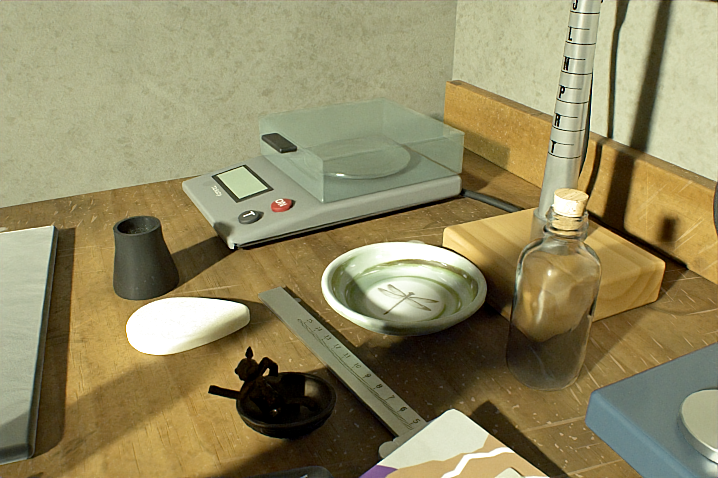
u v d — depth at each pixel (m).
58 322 0.374
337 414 0.306
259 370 0.288
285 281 0.417
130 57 0.539
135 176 0.584
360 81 0.641
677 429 0.265
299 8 0.584
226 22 0.561
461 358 0.345
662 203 0.439
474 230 0.416
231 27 0.565
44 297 0.382
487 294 0.387
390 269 0.409
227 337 0.362
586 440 0.290
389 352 0.349
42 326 0.356
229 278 0.420
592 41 0.337
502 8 0.587
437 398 0.316
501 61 0.604
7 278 0.401
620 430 0.274
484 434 0.277
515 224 0.424
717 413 0.264
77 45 0.517
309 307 0.389
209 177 0.535
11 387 0.308
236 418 0.303
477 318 0.379
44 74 0.516
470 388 0.323
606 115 0.498
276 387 0.308
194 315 0.367
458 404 0.312
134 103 0.556
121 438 0.291
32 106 0.522
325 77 0.623
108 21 0.520
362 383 0.320
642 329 0.368
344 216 0.476
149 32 0.537
